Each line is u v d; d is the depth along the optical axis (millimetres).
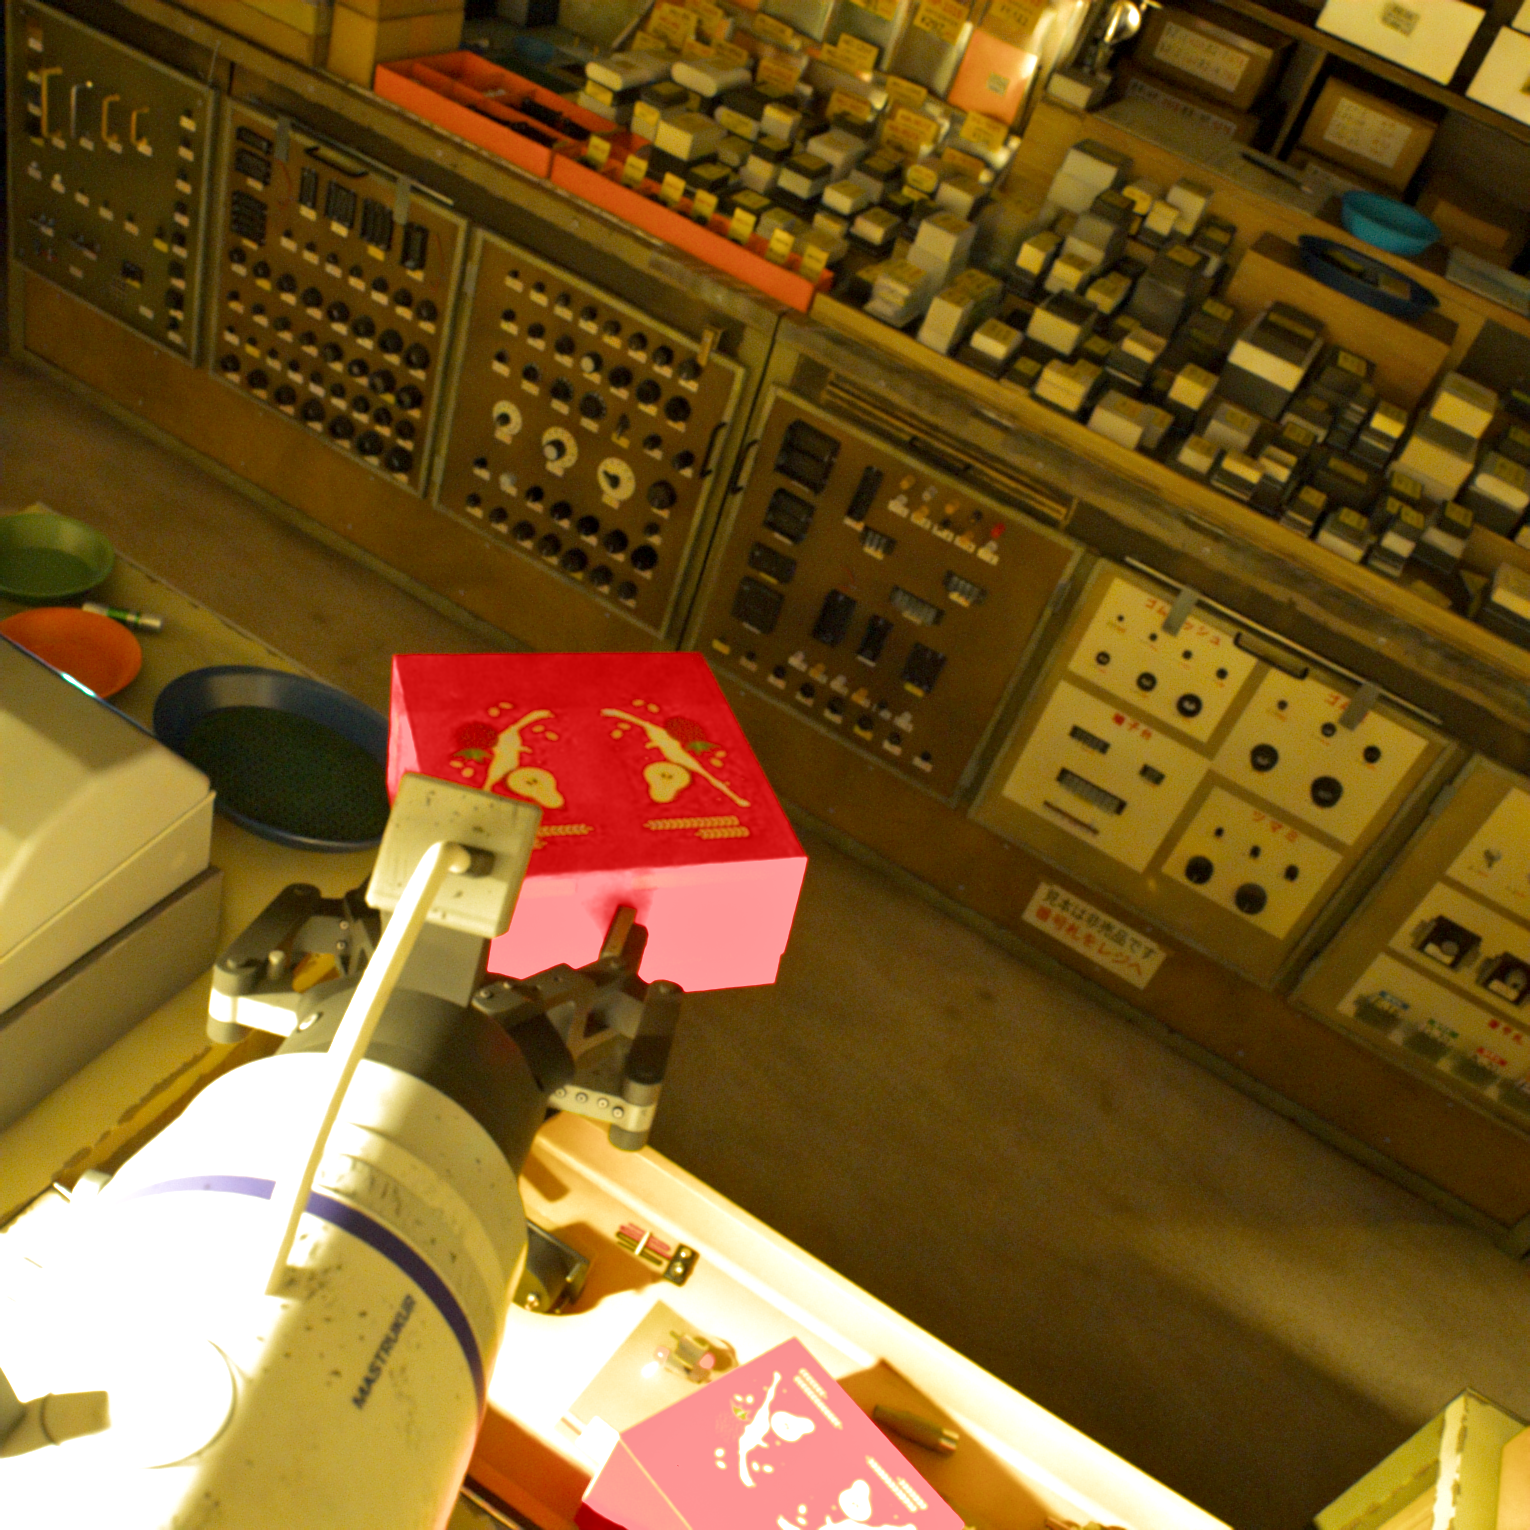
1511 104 2576
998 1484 869
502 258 2038
